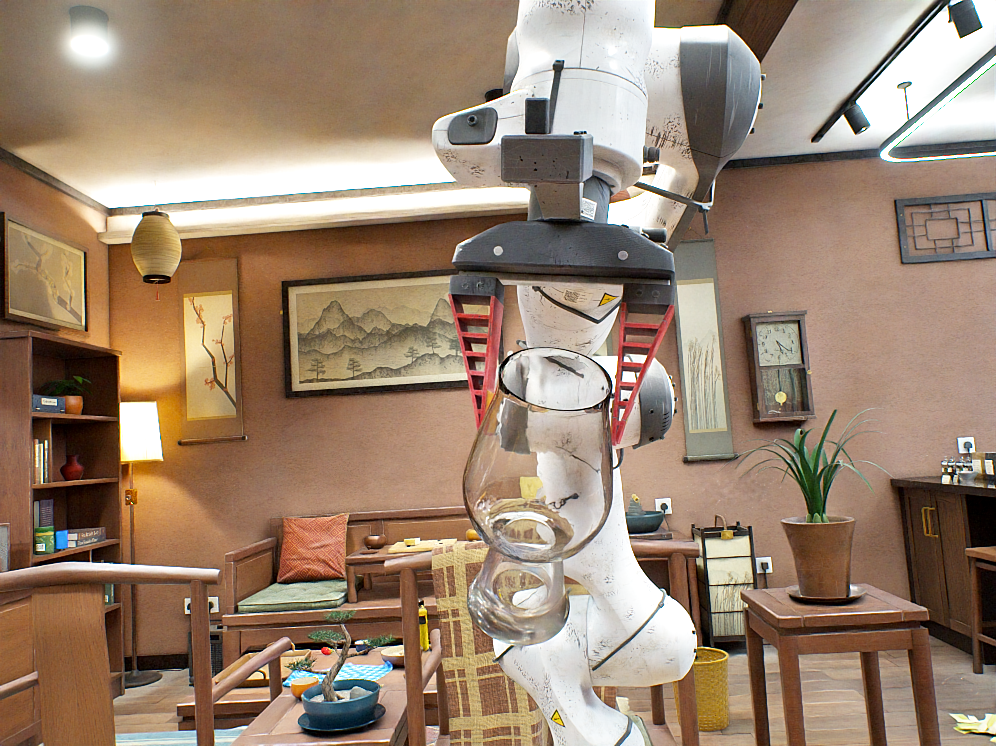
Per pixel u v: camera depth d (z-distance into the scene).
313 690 1.776
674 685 3.191
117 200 4.720
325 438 4.672
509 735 1.578
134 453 4.354
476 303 0.514
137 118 3.633
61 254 4.334
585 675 0.972
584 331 0.813
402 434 4.652
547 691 0.975
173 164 4.213
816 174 4.678
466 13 2.929
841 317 4.592
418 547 4.009
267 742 1.643
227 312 4.757
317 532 4.454
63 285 4.333
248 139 3.948
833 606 1.671
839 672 3.746
